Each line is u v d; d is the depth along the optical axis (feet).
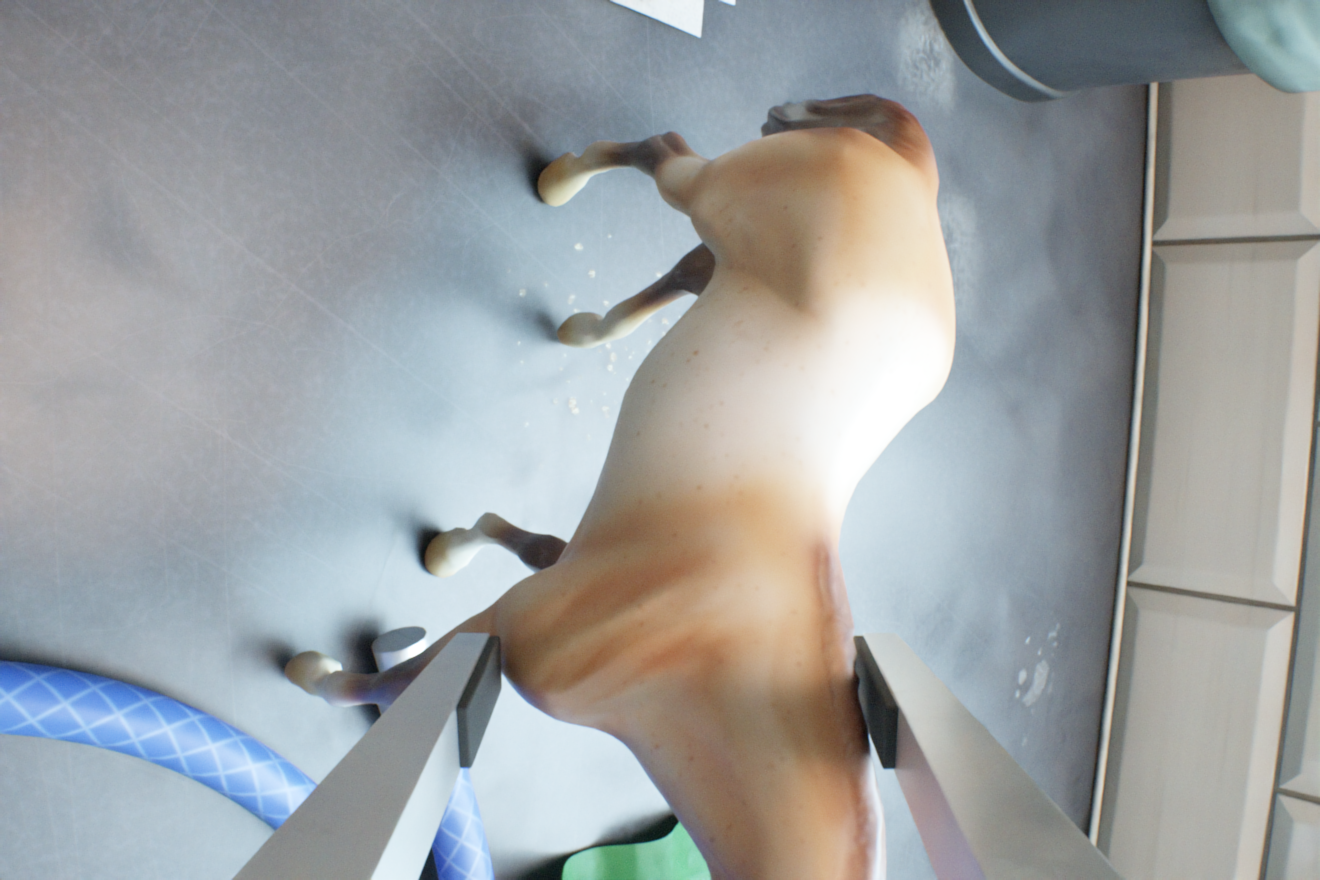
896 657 0.592
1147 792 1.915
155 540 0.751
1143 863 1.911
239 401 0.789
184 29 0.735
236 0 0.759
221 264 0.771
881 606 1.404
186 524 0.766
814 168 0.676
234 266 0.778
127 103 0.712
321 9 0.807
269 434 0.807
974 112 1.490
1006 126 1.557
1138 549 1.954
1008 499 1.632
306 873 0.379
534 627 0.632
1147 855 1.907
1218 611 1.841
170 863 0.769
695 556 0.601
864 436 0.648
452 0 0.888
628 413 0.665
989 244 1.539
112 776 0.736
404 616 0.902
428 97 0.881
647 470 0.639
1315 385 1.738
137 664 0.746
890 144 0.743
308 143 0.810
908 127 0.761
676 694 0.586
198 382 0.765
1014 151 1.579
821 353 0.627
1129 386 1.948
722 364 0.633
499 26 0.924
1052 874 0.372
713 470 0.618
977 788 0.439
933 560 1.488
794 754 0.548
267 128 0.786
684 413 0.633
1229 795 1.803
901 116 0.780
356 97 0.835
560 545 0.797
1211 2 1.158
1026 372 1.646
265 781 0.770
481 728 0.573
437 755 0.492
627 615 0.599
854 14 1.279
